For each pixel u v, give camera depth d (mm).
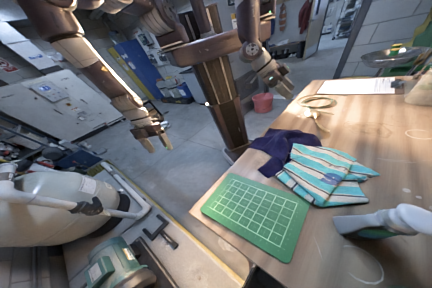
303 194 345
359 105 577
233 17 1395
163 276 823
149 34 2804
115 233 1143
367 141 432
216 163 1633
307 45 3681
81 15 2932
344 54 1605
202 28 583
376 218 195
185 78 2627
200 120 2608
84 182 1006
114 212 959
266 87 2522
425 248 238
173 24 451
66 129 2950
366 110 543
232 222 343
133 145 2486
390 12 1235
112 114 3448
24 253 981
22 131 2966
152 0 385
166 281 802
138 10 397
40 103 2560
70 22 269
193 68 757
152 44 2991
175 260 896
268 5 510
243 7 352
